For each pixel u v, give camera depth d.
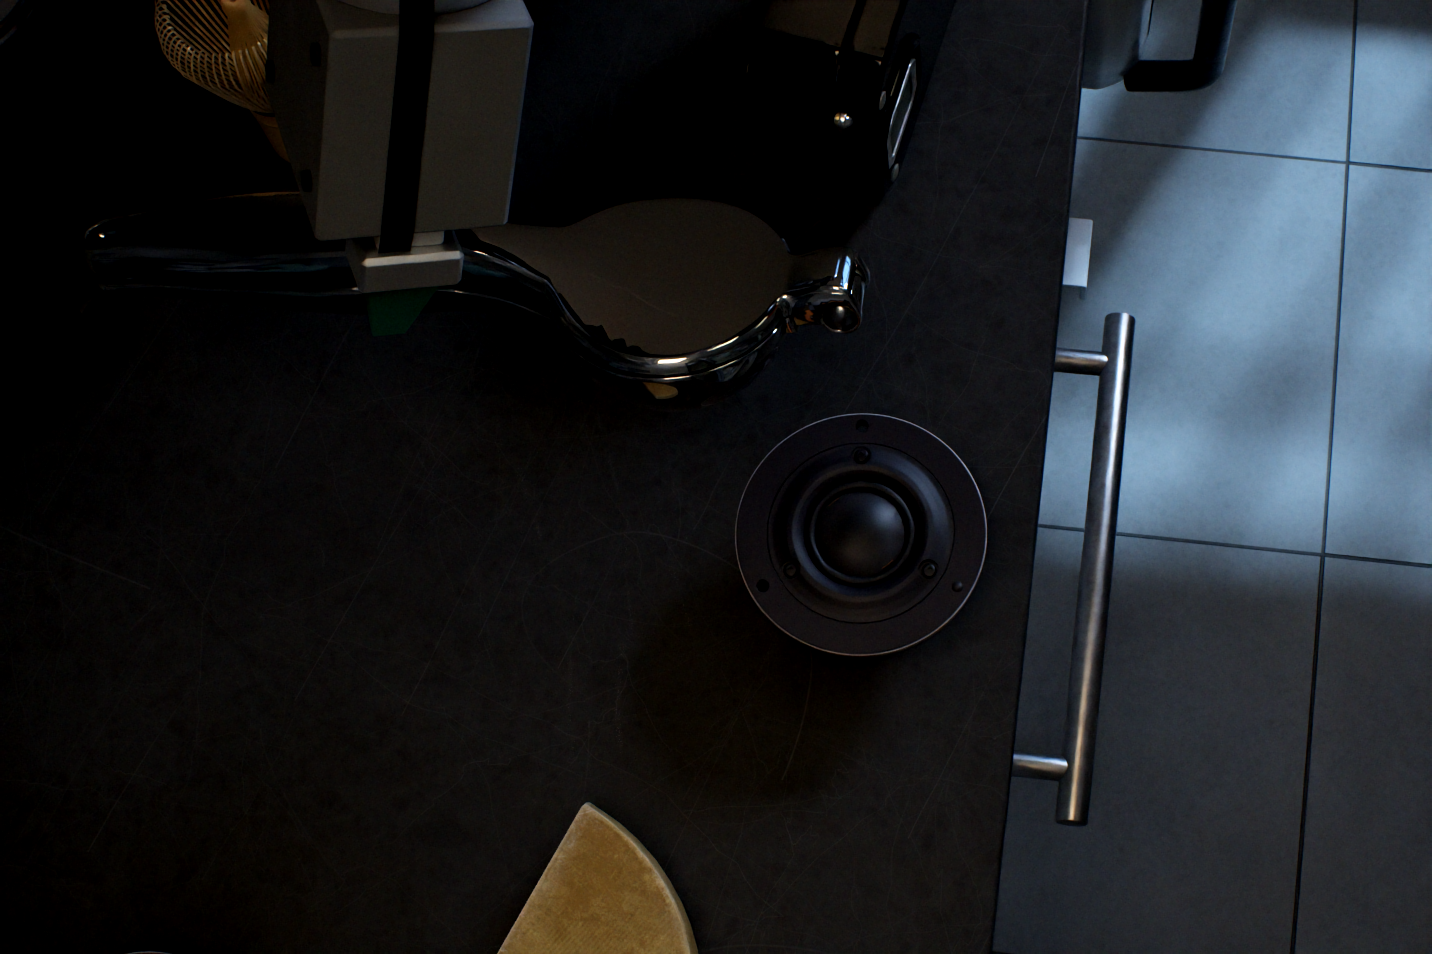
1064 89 0.887
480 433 0.868
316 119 0.658
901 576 0.797
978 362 0.859
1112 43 1.401
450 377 0.875
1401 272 1.803
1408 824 1.684
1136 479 1.775
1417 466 1.759
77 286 0.850
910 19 0.814
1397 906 1.668
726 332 0.698
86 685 0.853
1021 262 0.868
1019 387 0.854
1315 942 1.666
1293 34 1.869
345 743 0.839
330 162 0.658
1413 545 1.742
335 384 0.878
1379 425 1.770
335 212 0.671
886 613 0.795
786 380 0.863
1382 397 1.776
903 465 0.808
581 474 0.860
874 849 0.811
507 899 0.818
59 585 0.865
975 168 0.880
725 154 0.891
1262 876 1.683
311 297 0.730
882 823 0.814
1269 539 1.753
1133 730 1.721
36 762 0.847
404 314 0.717
